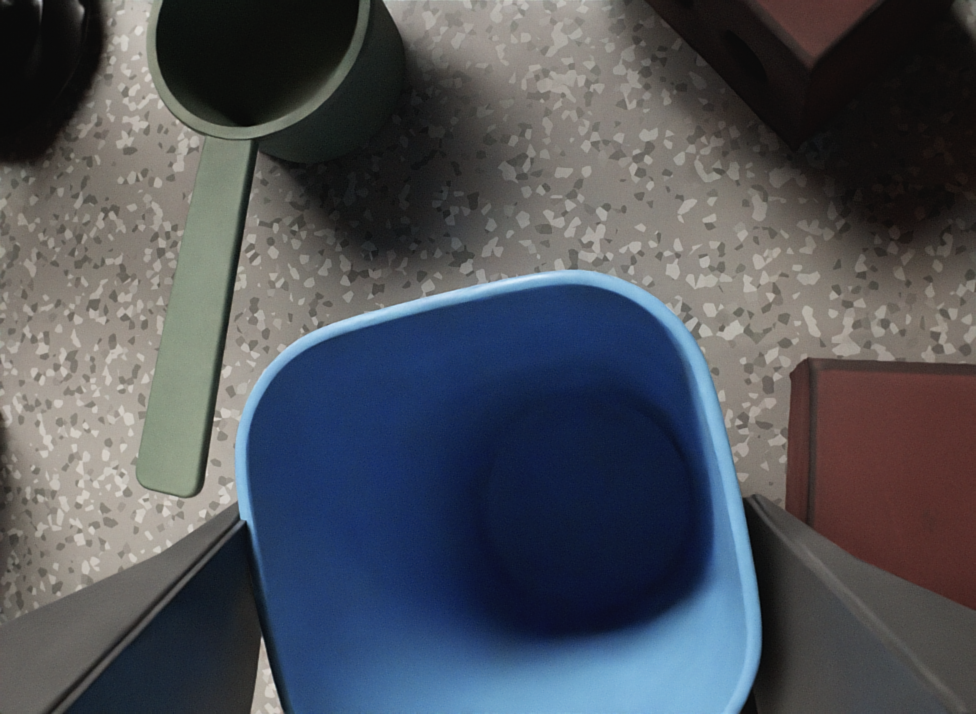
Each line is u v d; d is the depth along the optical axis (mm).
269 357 244
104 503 252
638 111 227
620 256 226
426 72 240
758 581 135
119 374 253
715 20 195
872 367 163
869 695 97
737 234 220
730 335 219
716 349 219
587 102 230
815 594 113
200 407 206
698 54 225
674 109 225
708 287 221
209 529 128
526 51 234
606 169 228
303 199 245
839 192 215
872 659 97
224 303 207
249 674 134
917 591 106
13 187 266
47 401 258
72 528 254
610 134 228
